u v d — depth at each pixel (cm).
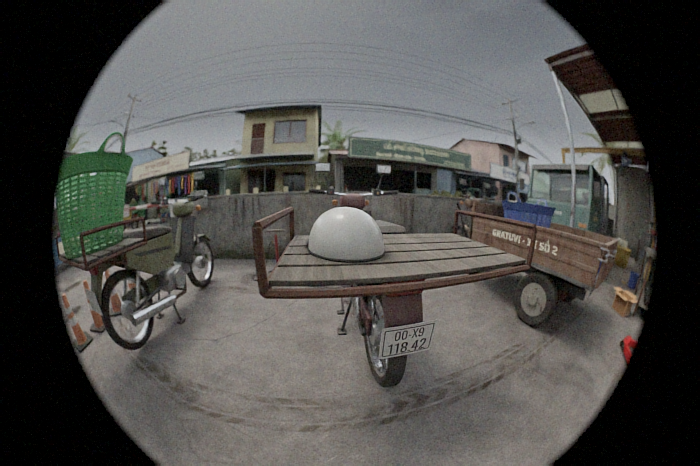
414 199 320.7
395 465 40.9
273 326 140.6
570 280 81.1
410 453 46.3
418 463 40.0
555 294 97.8
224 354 99.6
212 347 102.5
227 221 278.6
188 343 97.8
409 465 39.8
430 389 83.8
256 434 51.0
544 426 29.6
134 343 61.5
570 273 81.8
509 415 49.8
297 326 144.3
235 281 213.0
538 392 54.1
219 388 71.6
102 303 41.7
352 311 170.4
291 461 40.9
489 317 144.8
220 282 205.0
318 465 41.0
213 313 142.6
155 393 44.7
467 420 57.4
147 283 97.7
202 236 192.0
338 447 51.7
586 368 43.7
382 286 42.3
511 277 224.4
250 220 285.2
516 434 35.9
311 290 39.7
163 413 36.0
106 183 38.9
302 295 39.0
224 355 98.7
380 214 316.5
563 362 63.8
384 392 85.4
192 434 35.0
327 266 49.2
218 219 275.1
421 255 59.1
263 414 64.0
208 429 43.0
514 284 202.1
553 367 65.3
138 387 39.3
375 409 74.2
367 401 79.7
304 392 83.5
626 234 213.8
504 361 90.5
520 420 43.0
